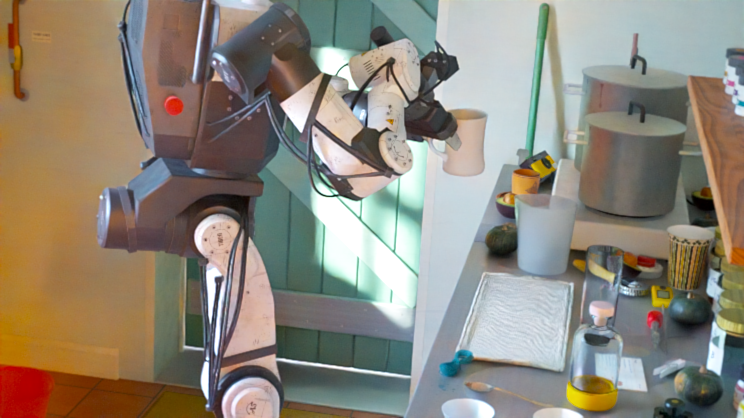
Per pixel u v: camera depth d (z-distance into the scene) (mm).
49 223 3943
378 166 2136
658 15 3430
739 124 1970
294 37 2127
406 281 4045
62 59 3789
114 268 3942
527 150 3241
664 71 2919
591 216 2633
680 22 3424
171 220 2369
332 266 4101
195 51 2243
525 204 2821
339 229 4041
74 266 3967
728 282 2167
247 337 2485
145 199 2328
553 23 3488
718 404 1963
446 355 2082
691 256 2426
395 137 2188
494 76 3558
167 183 2332
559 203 2712
